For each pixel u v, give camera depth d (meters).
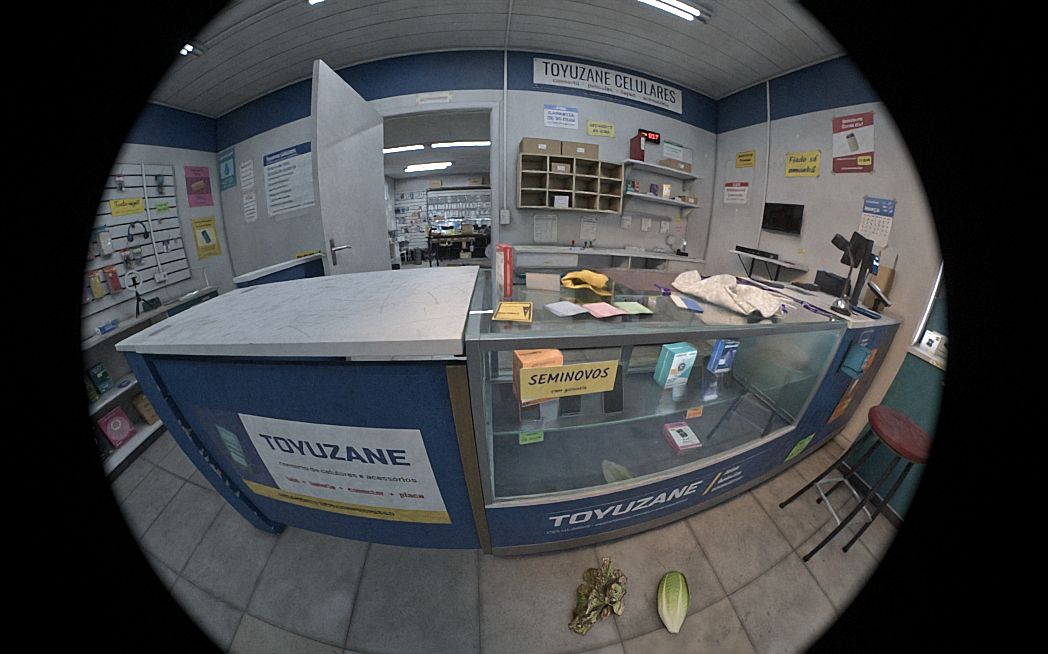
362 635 0.416
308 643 0.333
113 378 0.580
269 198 1.671
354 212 1.385
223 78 0.780
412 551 0.734
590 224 2.124
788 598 0.360
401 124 2.854
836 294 0.794
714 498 0.719
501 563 0.721
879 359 0.622
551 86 1.592
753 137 1.378
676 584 0.516
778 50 0.680
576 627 0.458
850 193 0.742
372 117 1.398
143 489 0.463
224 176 1.457
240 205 1.627
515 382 0.532
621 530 0.686
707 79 1.354
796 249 1.260
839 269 0.934
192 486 0.648
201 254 1.428
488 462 0.451
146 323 0.893
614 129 1.775
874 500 0.459
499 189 1.946
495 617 0.539
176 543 0.378
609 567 0.631
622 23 0.992
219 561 0.430
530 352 0.507
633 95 1.632
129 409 0.678
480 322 0.399
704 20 0.721
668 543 0.726
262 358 0.767
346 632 0.410
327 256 1.136
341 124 1.050
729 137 1.632
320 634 0.374
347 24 0.854
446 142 3.851
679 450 0.605
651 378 0.992
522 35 1.248
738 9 0.543
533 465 0.629
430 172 6.368
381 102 1.515
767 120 1.182
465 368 0.359
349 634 0.407
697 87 1.531
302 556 0.602
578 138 1.803
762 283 0.834
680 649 0.363
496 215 2.022
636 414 0.797
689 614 0.459
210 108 0.997
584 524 0.619
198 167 1.170
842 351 0.490
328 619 0.429
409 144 3.790
